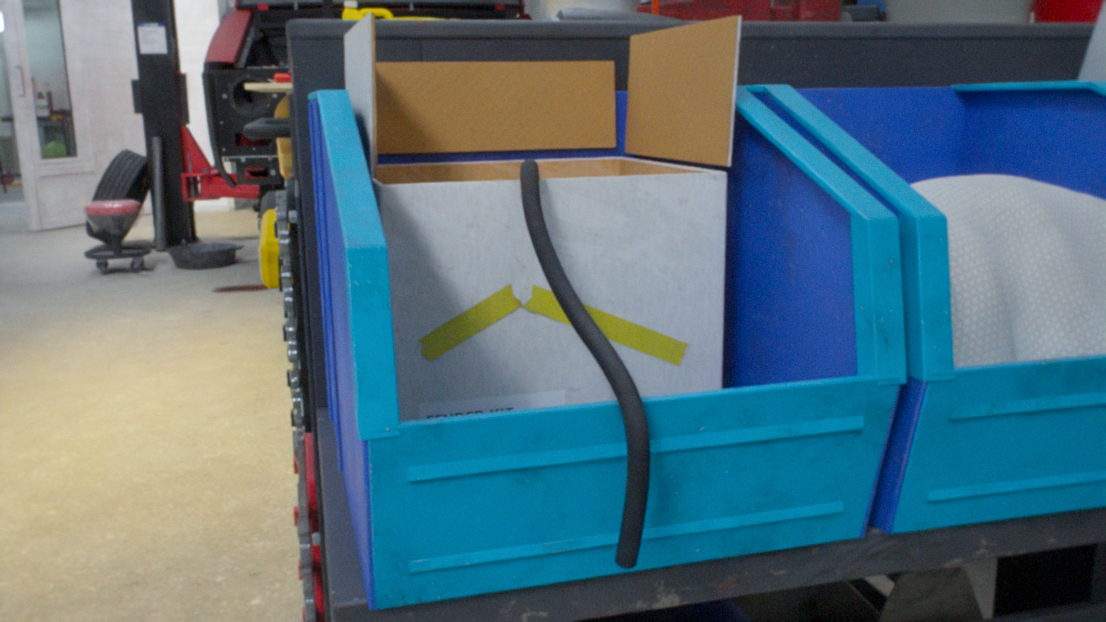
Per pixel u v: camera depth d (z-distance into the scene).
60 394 3.411
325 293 0.545
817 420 0.377
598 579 0.392
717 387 0.486
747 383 0.504
